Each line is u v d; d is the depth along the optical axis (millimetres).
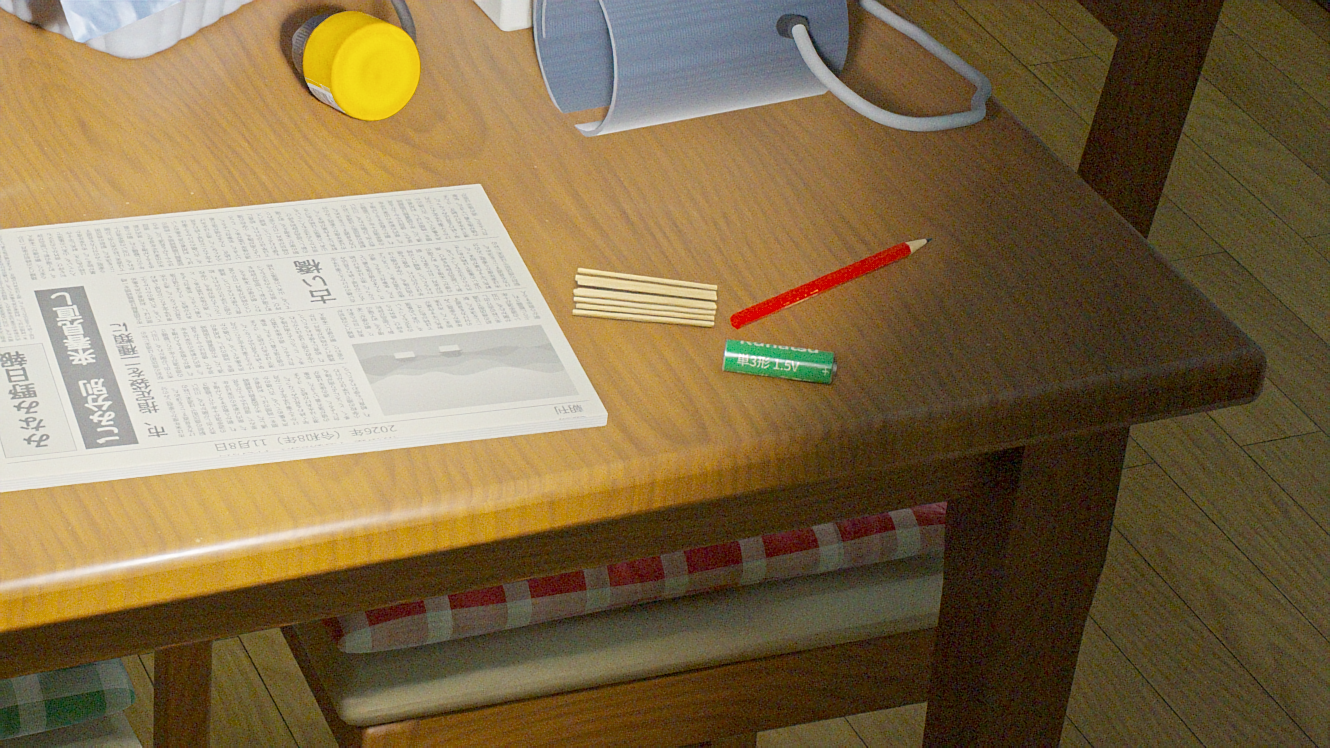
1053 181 1764
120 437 1545
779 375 1601
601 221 1722
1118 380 1614
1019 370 1617
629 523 1640
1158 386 1620
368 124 1800
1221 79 3320
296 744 2466
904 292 1672
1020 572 1712
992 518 1711
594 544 1640
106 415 1559
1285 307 2979
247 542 1497
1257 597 2633
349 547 1513
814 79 1798
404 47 1781
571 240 1707
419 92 1829
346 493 1524
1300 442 2808
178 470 1534
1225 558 2673
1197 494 2744
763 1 1770
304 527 1505
